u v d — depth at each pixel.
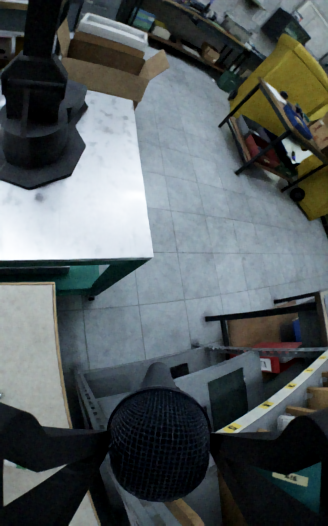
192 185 1.611
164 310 1.173
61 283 0.759
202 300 1.318
